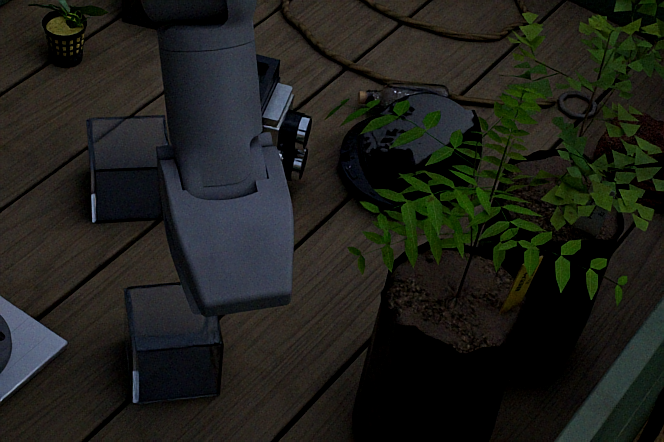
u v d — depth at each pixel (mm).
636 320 1312
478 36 1593
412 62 1557
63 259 1283
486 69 1566
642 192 1014
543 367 1219
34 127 1408
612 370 932
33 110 1426
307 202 1376
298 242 1338
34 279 1262
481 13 1640
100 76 1477
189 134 870
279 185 882
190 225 859
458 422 1075
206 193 877
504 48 1596
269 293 857
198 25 859
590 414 903
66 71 1476
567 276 951
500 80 1552
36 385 1178
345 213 1370
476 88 1536
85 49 1507
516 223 903
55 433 1145
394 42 1580
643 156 1035
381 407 1091
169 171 883
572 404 1230
